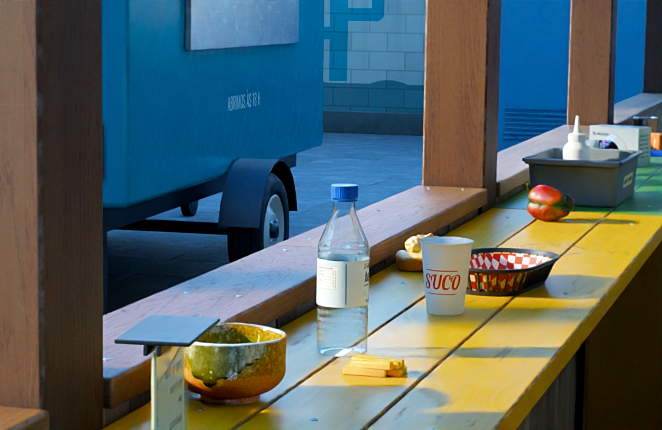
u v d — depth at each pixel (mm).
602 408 5113
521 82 14772
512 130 14848
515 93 14800
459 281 2351
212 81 7605
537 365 2039
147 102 6783
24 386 1588
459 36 3538
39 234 1565
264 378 1795
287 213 8246
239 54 7995
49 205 1575
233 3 7765
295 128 9065
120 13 6520
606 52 5460
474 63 3536
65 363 1626
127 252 9194
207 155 7582
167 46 6989
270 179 7962
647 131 4618
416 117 17669
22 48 1546
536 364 2045
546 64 14689
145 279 8319
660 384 5052
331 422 1746
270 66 8530
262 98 8413
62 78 1588
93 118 1659
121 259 8946
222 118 7777
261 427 1722
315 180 13089
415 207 3205
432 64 3563
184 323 1420
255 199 7744
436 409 1809
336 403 1830
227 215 7748
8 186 1568
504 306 2452
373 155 15347
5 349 1590
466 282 2367
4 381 1594
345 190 2053
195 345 1785
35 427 1553
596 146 4185
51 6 1558
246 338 1894
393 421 1754
